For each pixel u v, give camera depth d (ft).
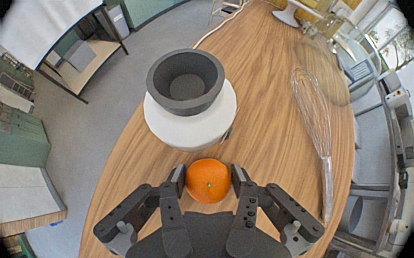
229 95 0.321
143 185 0.275
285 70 0.660
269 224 0.417
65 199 2.517
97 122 3.503
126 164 0.471
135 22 4.416
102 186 0.431
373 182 1.463
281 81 0.628
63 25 1.130
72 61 2.574
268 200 0.256
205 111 0.285
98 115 3.577
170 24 5.147
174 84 0.291
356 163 2.174
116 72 4.123
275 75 0.638
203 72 0.282
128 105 3.713
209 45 0.679
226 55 0.657
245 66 0.639
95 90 3.874
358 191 2.023
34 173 1.849
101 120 3.530
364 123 2.702
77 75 3.254
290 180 0.476
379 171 1.340
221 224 0.178
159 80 0.251
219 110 0.291
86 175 2.957
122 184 0.445
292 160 0.503
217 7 6.085
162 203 0.208
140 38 4.778
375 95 2.029
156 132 0.308
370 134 2.236
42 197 1.606
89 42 3.956
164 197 0.246
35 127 2.448
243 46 0.695
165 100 0.217
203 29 5.006
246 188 0.273
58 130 3.292
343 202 0.420
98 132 3.407
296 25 0.906
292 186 0.468
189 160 0.491
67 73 3.332
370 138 2.200
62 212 2.097
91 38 5.213
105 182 0.439
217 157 0.498
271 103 0.579
